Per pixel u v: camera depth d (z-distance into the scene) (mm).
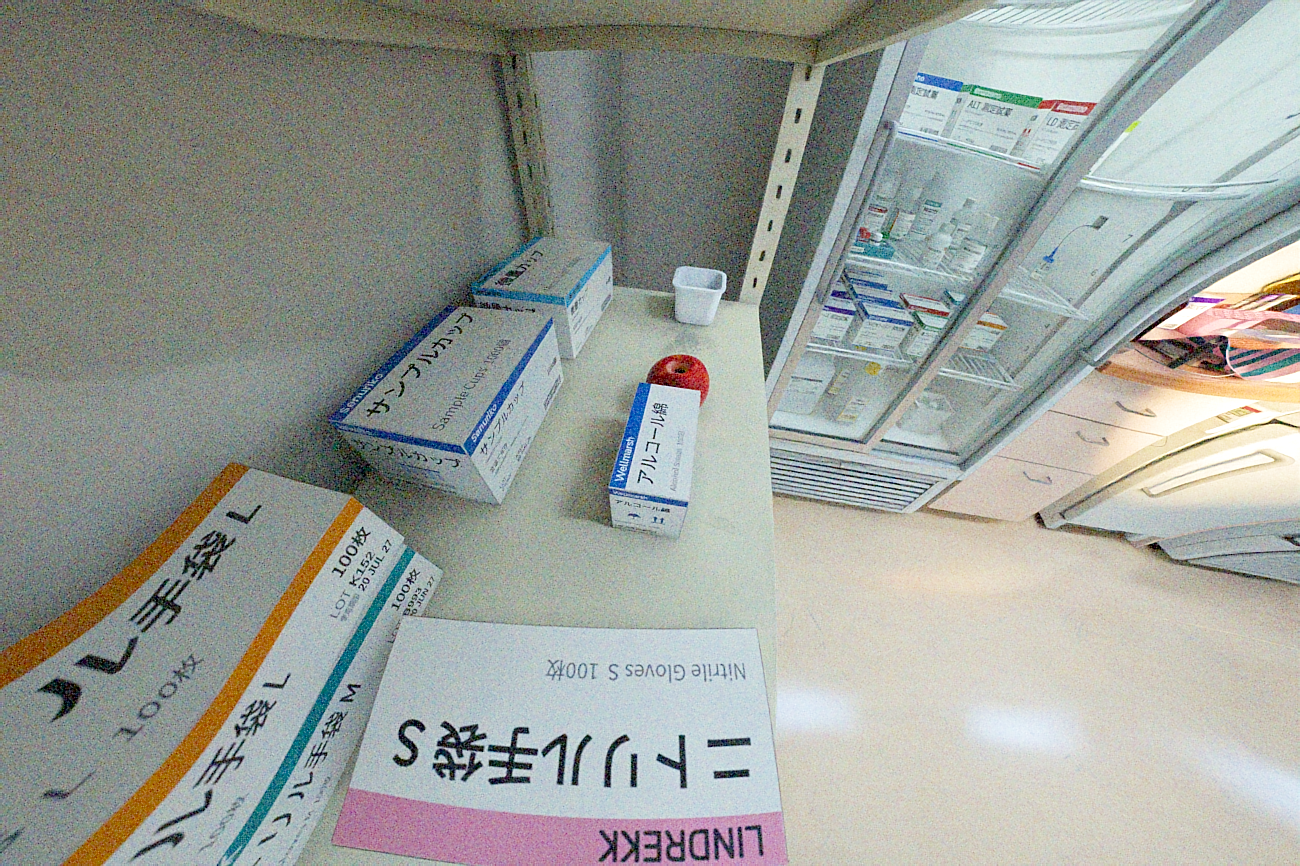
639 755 160
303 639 157
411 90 302
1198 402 649
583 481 348
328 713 172
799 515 1293
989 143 490
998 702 845
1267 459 734
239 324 214
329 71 222
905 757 778
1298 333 650
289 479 189
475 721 166
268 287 229
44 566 142
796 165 437
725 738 165
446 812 138
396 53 270
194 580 143
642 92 921
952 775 737
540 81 524
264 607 139
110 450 155
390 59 267
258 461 245
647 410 314
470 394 286
